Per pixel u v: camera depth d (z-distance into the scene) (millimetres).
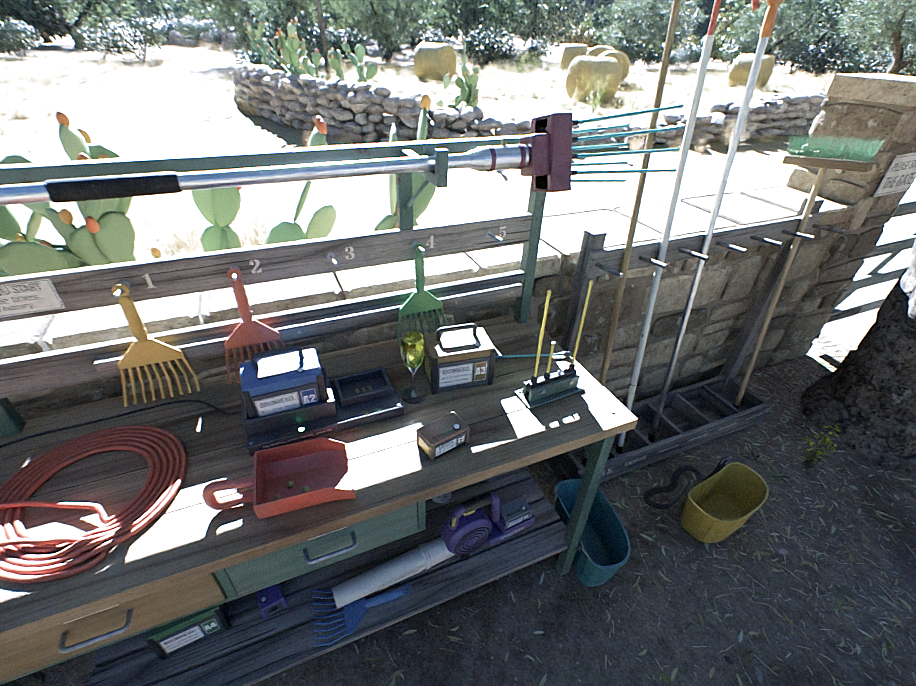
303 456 1067
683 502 2035
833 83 2247
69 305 1029
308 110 8306
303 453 1063
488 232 1363
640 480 2128
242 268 1137
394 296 1360
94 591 830
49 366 1084
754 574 1770
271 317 1240
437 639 1552
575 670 1488
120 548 899
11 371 1057
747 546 1867
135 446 1107
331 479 1045
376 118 7670
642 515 1974
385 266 1556
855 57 22678
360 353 1454
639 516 1969
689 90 15731
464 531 1477
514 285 1474
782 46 28436
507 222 1374
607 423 1225
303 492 1004
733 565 1795
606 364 1843
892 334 2100
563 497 1906
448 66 17228
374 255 1260
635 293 1963
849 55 23754
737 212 2139
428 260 1607
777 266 2164
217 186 818
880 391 2191
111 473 1045
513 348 1500
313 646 1346
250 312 1156
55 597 820
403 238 1266
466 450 1133
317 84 8048
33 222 2280
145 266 1047
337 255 1217
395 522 1104
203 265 1096
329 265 1224
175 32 34394
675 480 2127
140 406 1228
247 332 1184
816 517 1991
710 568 1785
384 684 1442
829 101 2299
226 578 978
